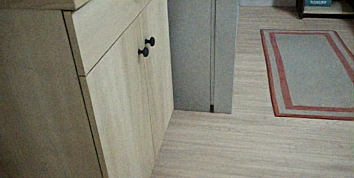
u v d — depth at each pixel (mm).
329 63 2187
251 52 2392
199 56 1603
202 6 1465
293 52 2352
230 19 1473
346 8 2896
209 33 1528
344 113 1711
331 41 2486
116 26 851
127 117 982
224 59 1586
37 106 771
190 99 1753
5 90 762
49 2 611
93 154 825
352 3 2921
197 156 1490
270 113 1746
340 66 2145
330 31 2652
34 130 818
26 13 639
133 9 975
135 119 1062
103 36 774
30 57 696
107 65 808
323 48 2387
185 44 1582
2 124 828
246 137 1588
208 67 1627
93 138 800
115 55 856
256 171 1397
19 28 661
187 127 1674
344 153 1467
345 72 2076
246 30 2758
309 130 1613
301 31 2677
